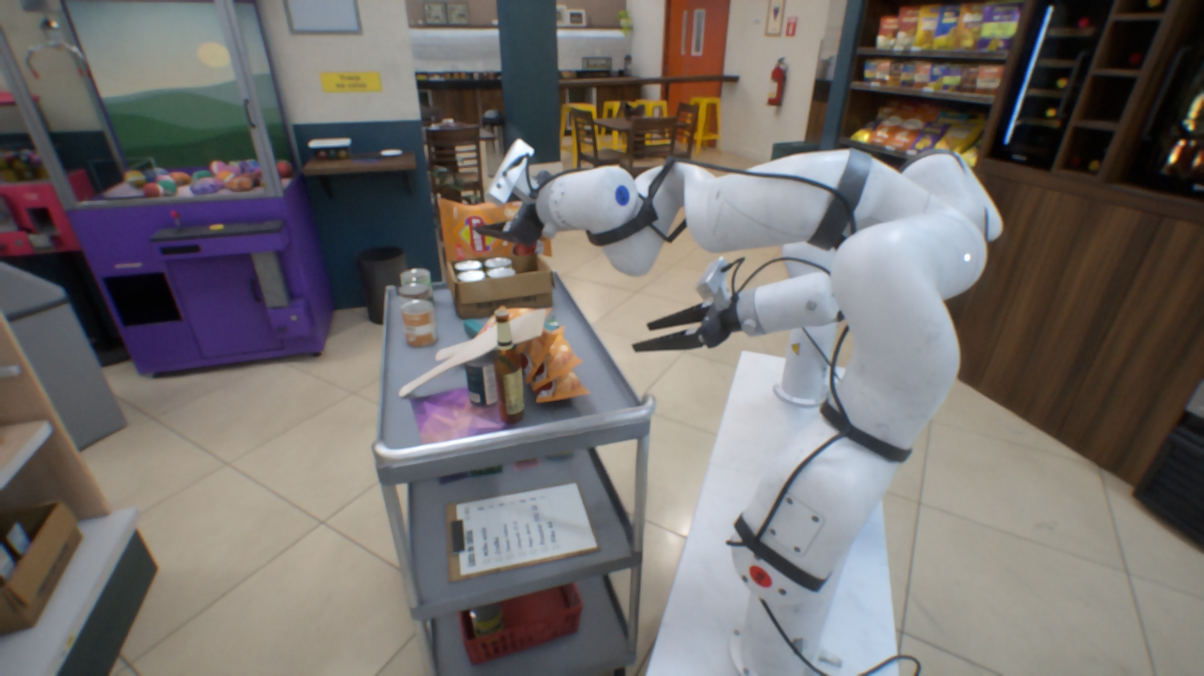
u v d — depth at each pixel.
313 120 3.034
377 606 1.699
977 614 1.681
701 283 0.853
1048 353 2.388
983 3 2.536
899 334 0.451
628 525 1.311
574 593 1.567
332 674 1.518
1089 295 2.208
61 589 1.447
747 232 0.580
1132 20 2.015
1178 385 1.976
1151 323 2.027
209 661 1.548
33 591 1.353
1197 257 1.880
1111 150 2.077
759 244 0.591
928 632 1.630
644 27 9.513
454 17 8.899
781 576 0.552
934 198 0.541
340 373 2.876
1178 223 1.915
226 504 2.068
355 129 3.111
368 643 1.596
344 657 1.559
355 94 3.036
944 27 2.675
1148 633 1.629
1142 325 2.054
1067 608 1.700
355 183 3.236
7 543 1.530
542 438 1.004
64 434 1.530
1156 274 1.993
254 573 1.803
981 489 2.147
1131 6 2.018
